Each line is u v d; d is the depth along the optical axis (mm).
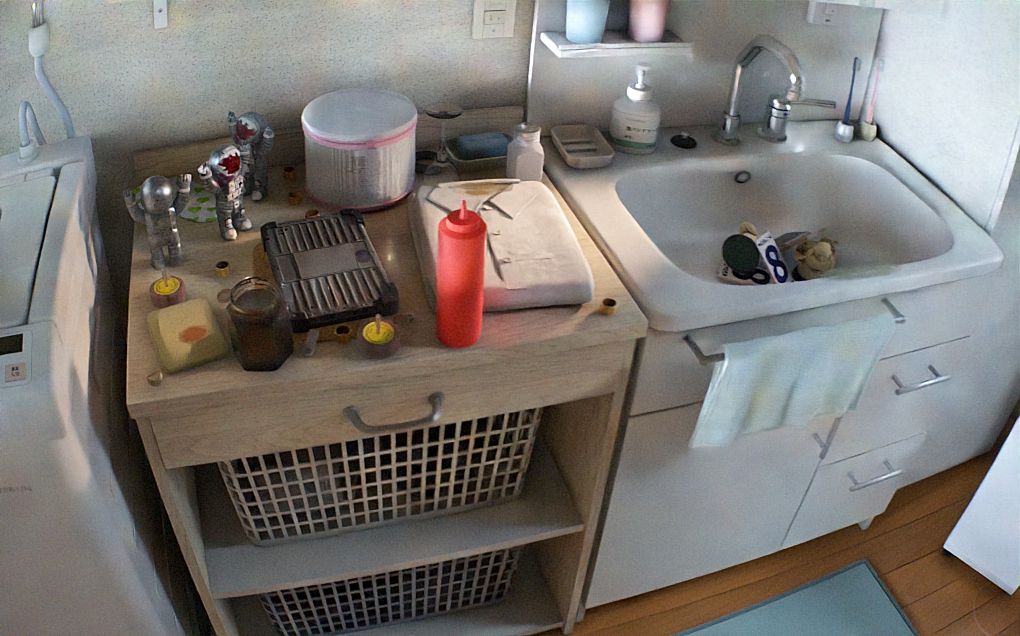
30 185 1027
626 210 1352
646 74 1425
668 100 1562
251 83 1289
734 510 1553
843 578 1764
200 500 1377
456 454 1311
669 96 1557
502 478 1486
